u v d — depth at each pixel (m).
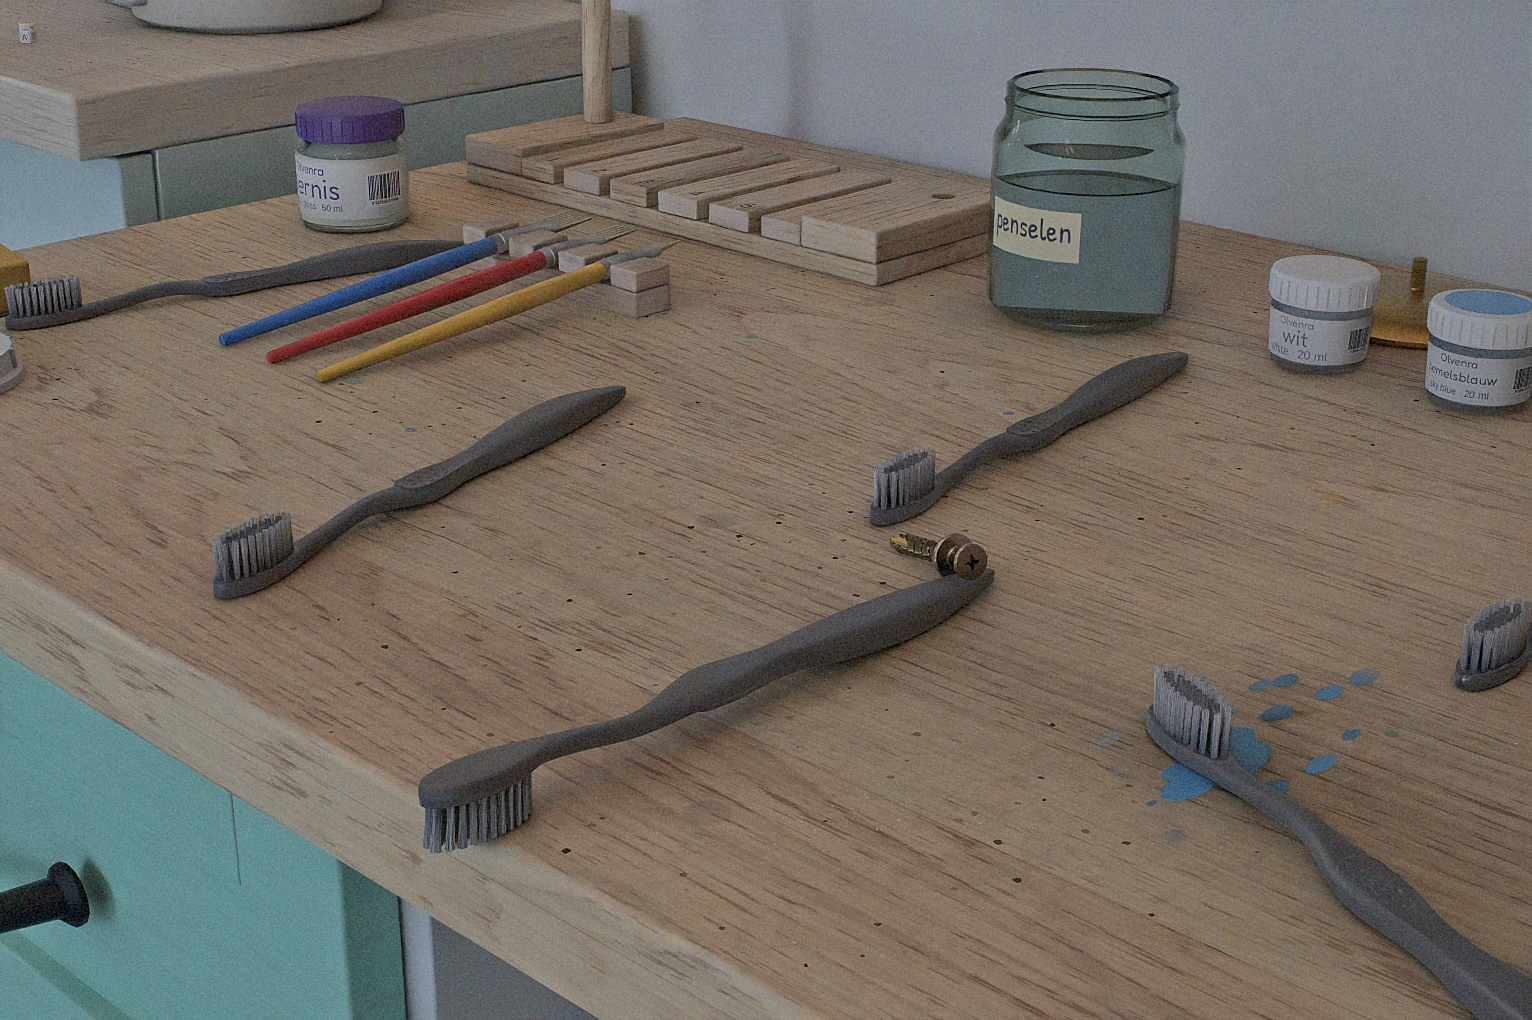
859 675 0.517
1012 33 0.993
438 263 0.812
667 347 0.759
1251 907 0.423
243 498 0.621
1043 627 0.544
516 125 1.107
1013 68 0.998
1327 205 0.904
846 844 0.444
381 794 0.470
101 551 0.584
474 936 0.459
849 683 0.513
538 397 0.707
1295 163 0.910
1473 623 0.513
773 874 0.433
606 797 0.462
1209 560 0.585
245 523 0.565
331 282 0.833
